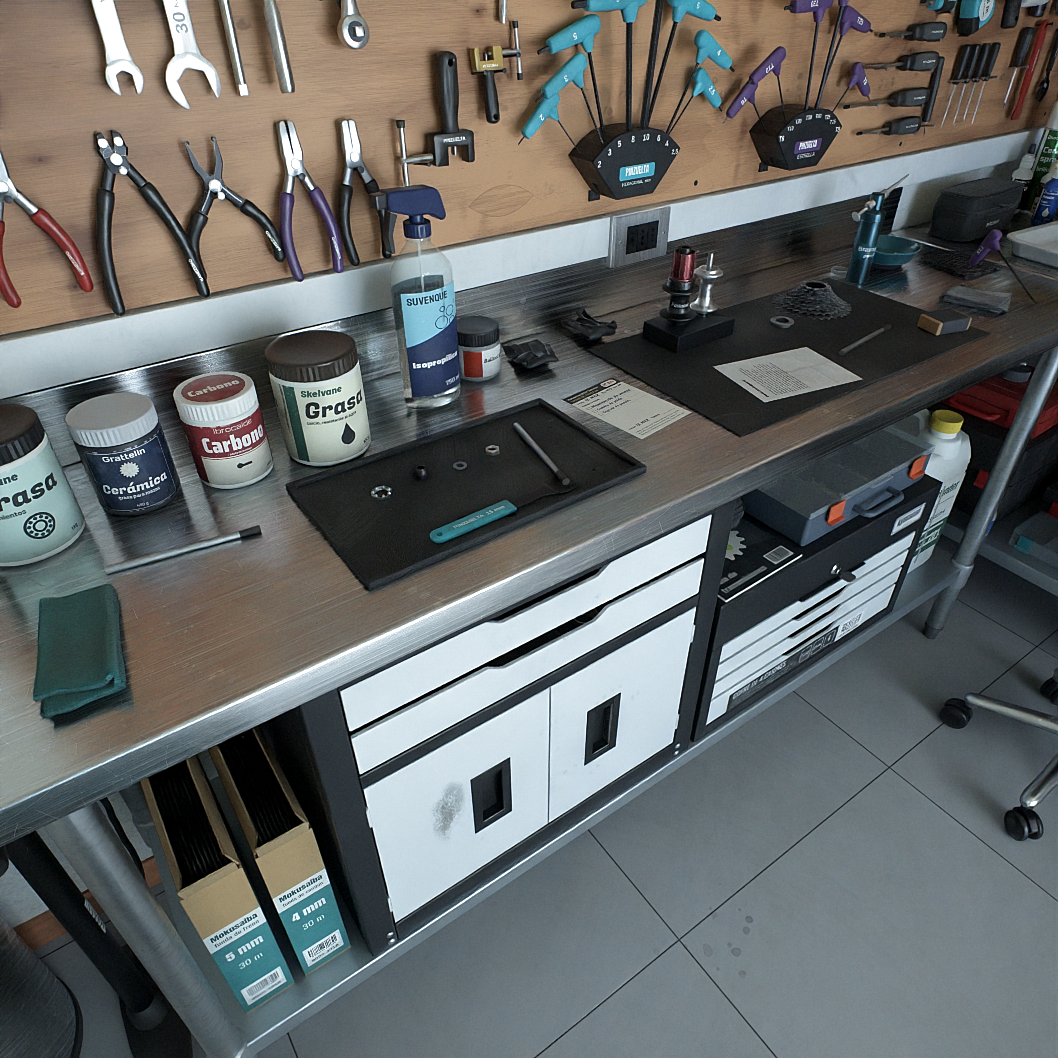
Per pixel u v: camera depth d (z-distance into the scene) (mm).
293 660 674
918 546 1661
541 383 1108
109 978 1098
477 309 1161
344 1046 1190
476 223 1093
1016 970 1281
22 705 633
